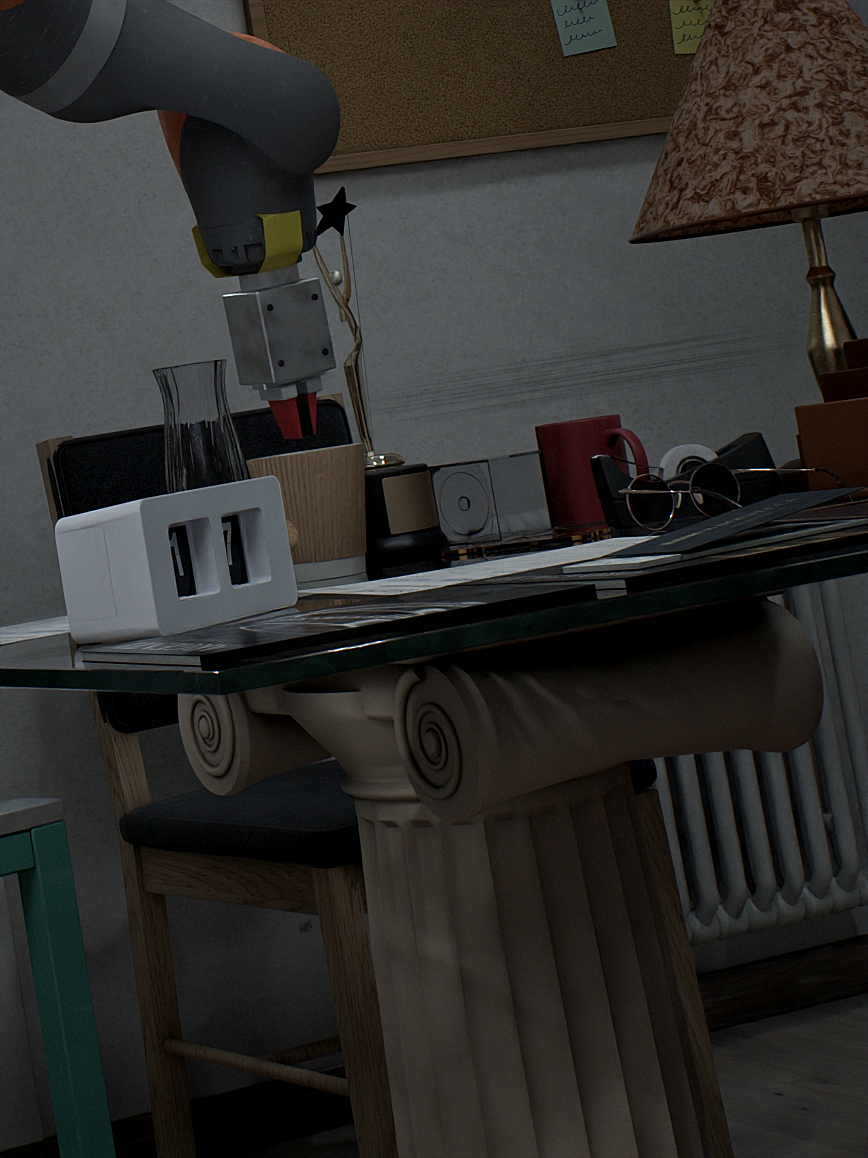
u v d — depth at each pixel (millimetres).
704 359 4118
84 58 2386
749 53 2809
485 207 4015
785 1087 3626
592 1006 2201
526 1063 2190
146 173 3827
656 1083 2211
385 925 2286
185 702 2466
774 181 2731
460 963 2210
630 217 4102
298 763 2432
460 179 4006
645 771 3207
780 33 2804
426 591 2058
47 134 3781
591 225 4076
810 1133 3404
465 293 3987
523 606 1867
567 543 3920
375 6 3977
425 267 3968
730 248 4158
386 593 2186
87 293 3774
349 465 2517
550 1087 2191
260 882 3182
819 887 3944
